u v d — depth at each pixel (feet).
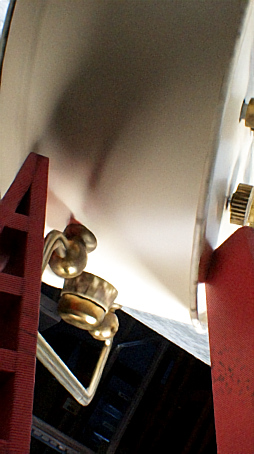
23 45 0.397
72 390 0.492
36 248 0.347
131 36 0.378
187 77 0.368
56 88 0.394
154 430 11.980
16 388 0.290
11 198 0.361
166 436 11.345
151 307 0.485
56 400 17.304
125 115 0.382
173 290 0.440
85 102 0.389
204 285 0.493
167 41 0.372
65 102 0.393
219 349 0.443
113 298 0.474
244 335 0.420
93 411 15.619
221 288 0.462
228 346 0.434
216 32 0.365
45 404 17.181
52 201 0.424
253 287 0.426
